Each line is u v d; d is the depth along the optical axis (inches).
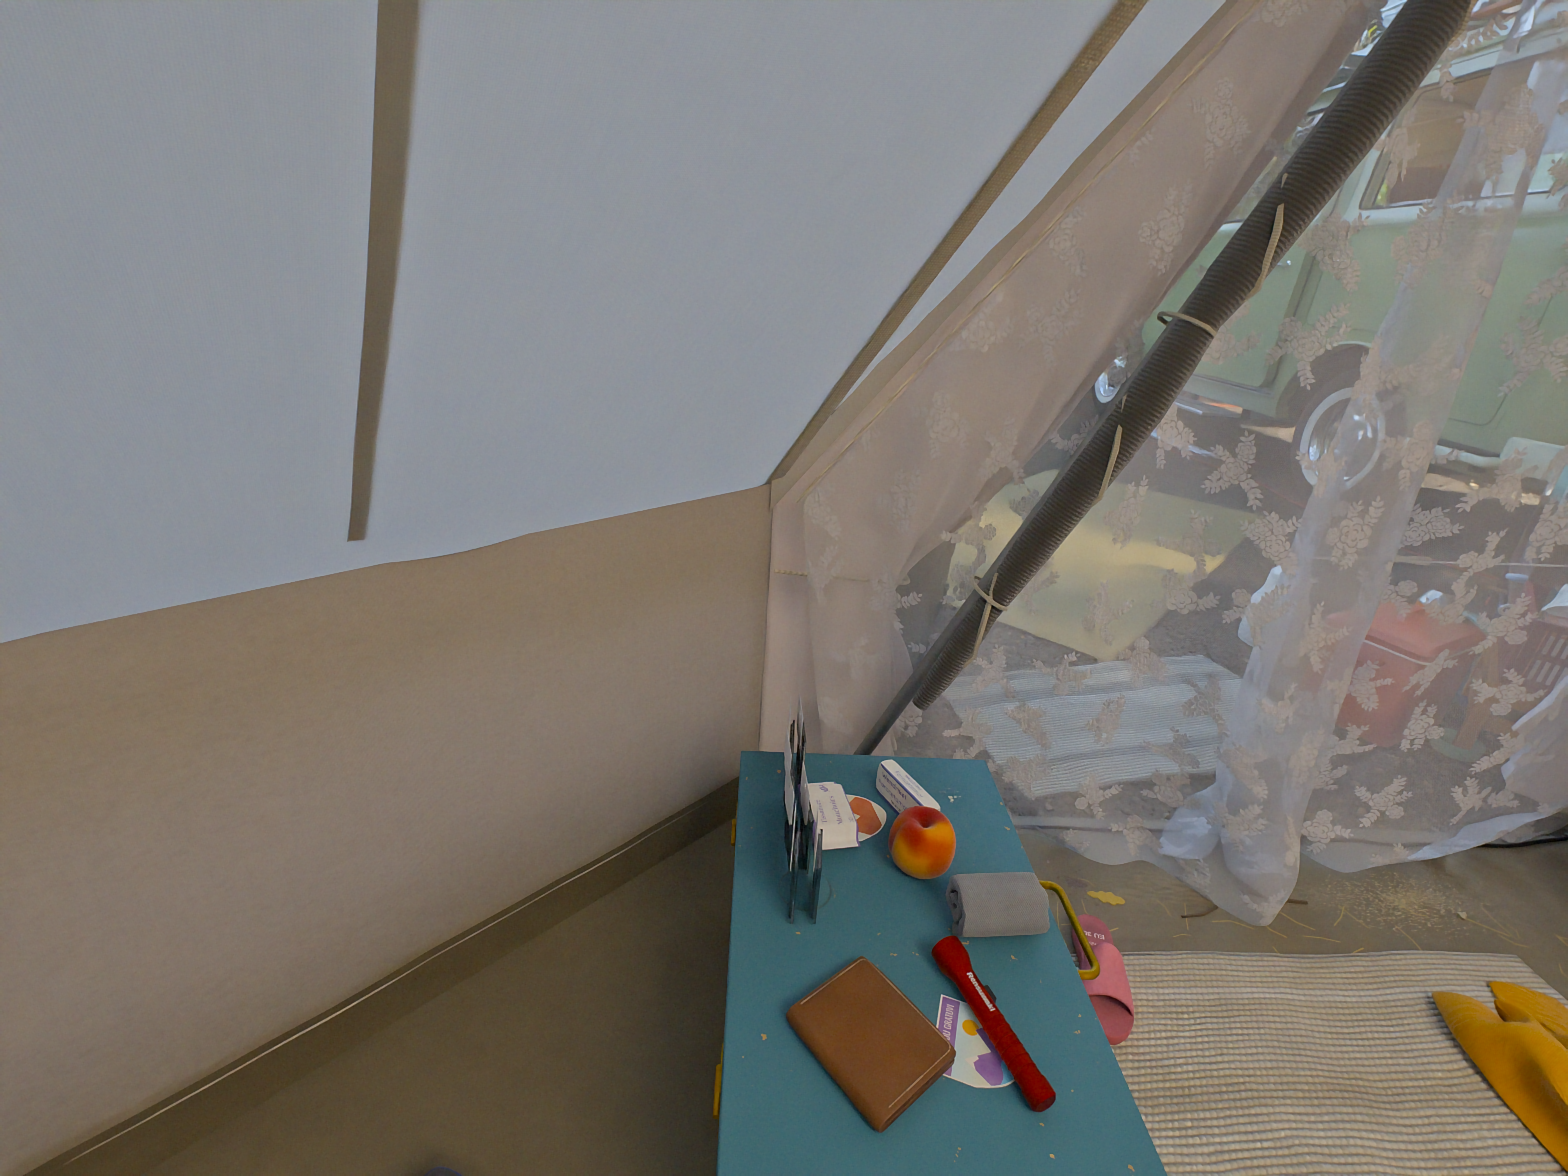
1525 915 45.50
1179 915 43.63
